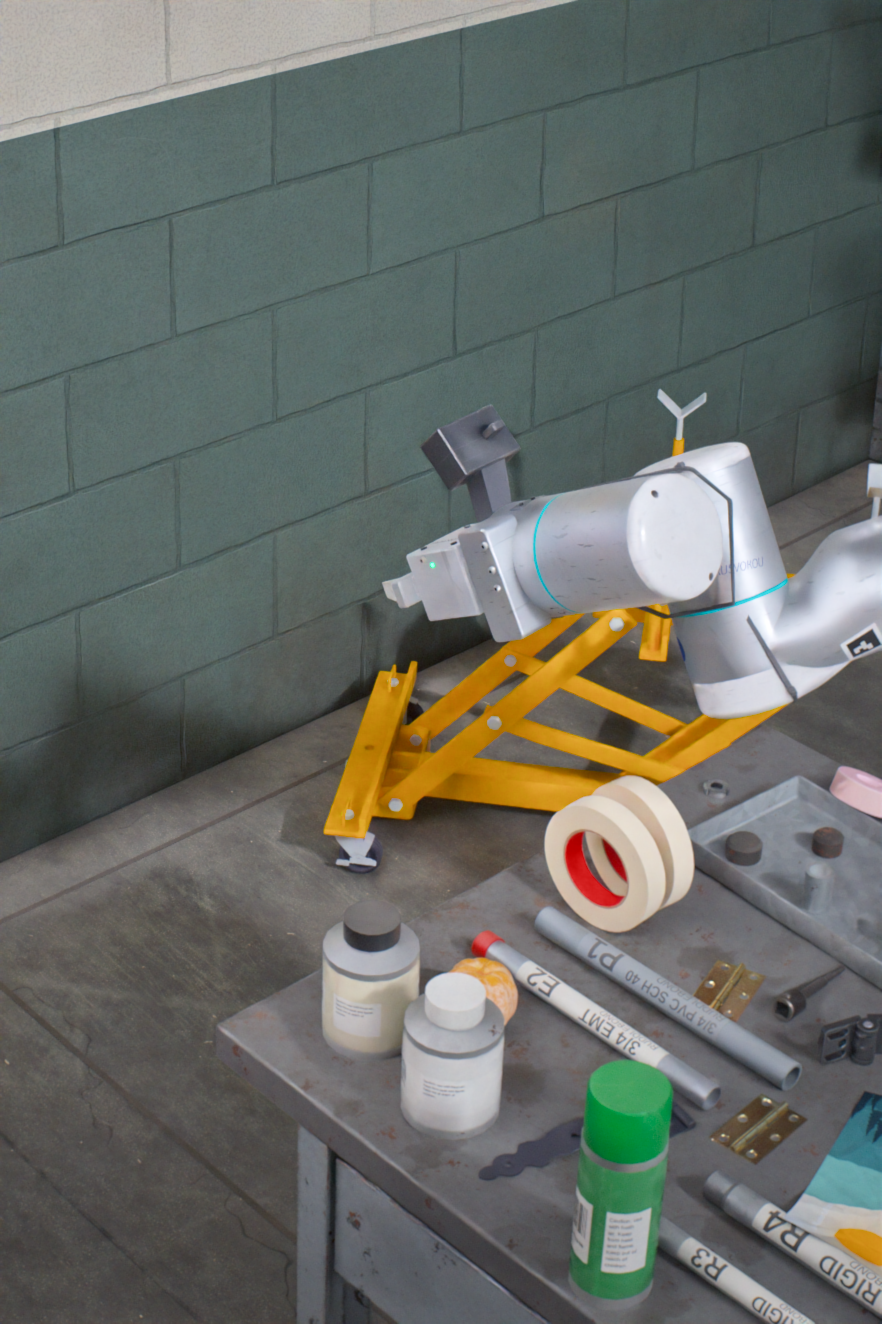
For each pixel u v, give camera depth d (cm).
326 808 387.1
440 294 399.7
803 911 214.0
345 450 396.1
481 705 416.1
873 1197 182.6
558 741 366.6
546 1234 180.2
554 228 413.8
